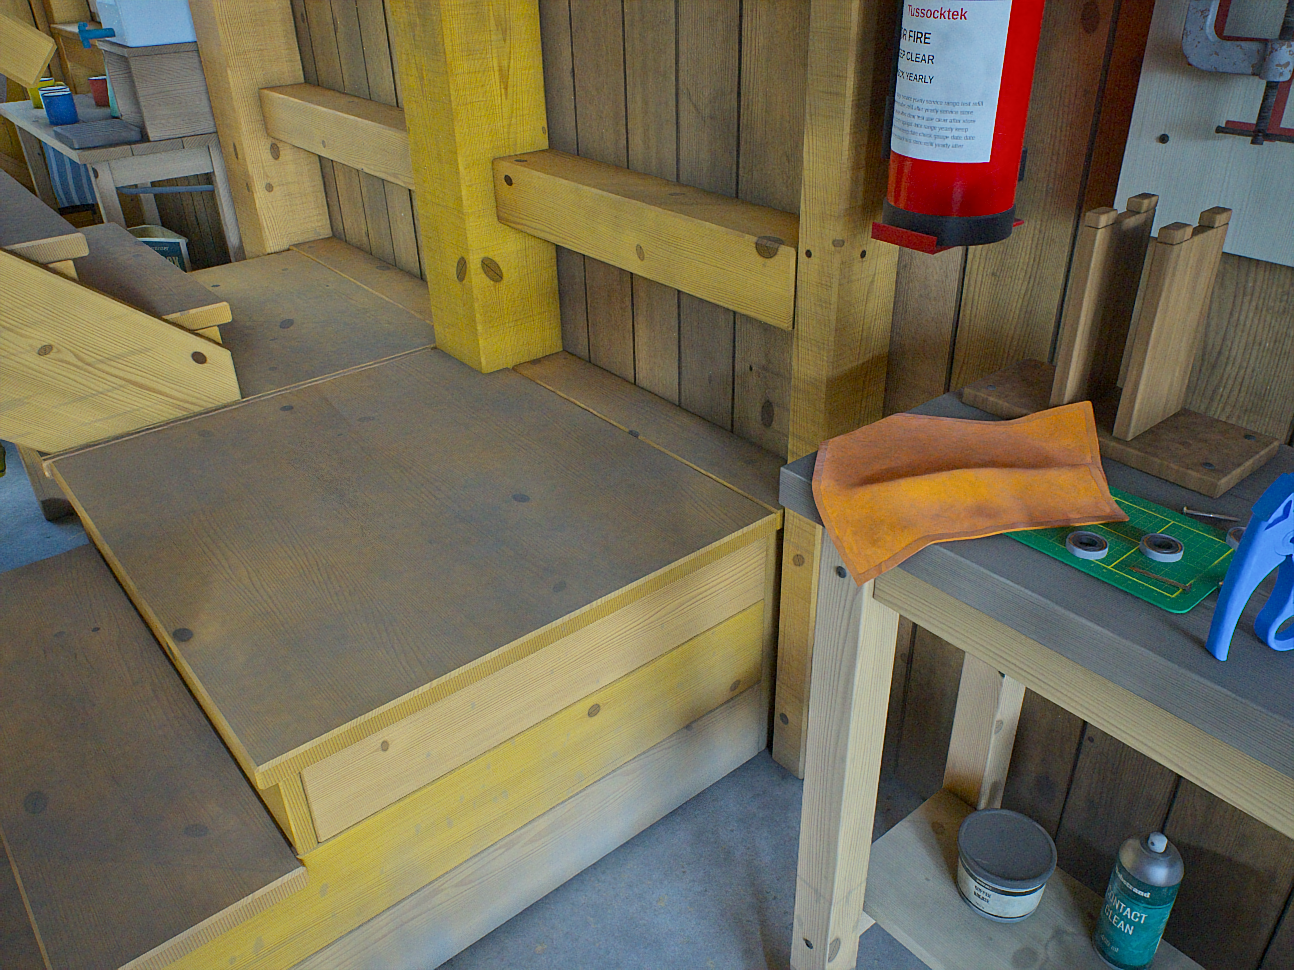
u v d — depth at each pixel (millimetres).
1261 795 717
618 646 1488
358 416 1908
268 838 1273
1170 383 942
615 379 2031
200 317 1929
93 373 1789
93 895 1204
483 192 1909
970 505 861
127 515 1614
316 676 1270
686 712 1663
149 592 1432
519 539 1532
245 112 2668
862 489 881
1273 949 1323
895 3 1216
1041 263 1252
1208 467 885
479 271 1968
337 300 2465
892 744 1778
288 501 1642
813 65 1251
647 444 1789
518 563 1477
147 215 3729
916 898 1238
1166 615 738
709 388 1841
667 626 1545
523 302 2061
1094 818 1480
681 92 1639
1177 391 961
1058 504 860
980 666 1269
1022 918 1204
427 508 1615
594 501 1624
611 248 1694
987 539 829
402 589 1427
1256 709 656
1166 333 894
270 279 2612
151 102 2755
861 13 1186
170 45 2728
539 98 1910
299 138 2557
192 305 1938
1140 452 914
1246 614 737
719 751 1772
